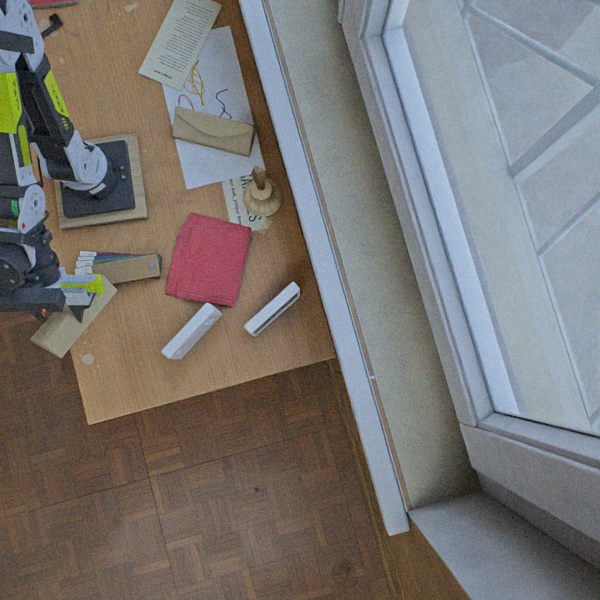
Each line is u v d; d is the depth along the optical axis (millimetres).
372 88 785
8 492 1739
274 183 1059
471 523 731
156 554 1721
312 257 890
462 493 856
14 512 1734
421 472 859
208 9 1097
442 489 856
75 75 1089
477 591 546
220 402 1761
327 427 1754
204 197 1067
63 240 1060
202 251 1045
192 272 1041
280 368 1038
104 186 1002
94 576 1716
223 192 1068
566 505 509
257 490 1737
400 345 876
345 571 1715
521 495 623
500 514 735
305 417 1756
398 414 867
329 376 1768
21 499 1737
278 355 1040
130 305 1049
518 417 642
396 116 764
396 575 1439
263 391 1764
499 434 660
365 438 864
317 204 897
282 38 921
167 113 1082
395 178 792
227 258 1043
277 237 1060
